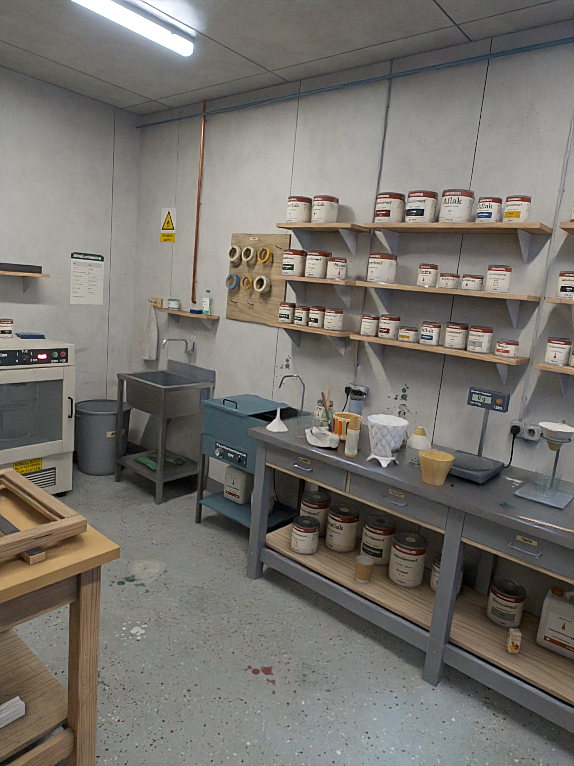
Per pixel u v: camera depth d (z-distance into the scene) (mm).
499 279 2504
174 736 1971
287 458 2806
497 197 2506
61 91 3934
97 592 1666
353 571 2826
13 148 3758
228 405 3458
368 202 3117
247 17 2618
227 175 3855
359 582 2725
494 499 2202
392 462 2562
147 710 2077
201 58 3161
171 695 2161
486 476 2373
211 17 2652
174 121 4190
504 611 2449
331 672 2374
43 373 3573
